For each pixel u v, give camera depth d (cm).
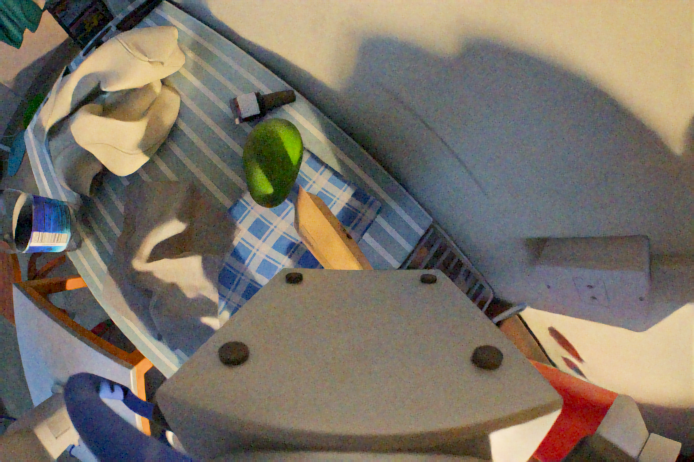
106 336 83.0
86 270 22.0
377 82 21.8
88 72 15.2
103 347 23.6
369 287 7.7
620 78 5.5
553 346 36.6
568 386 20.1
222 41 27.7
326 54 22.6
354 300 6.7
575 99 9.1
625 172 8.8
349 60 21.4
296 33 21.9
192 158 26.8
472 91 15.3
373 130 29.7
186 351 25.5
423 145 25.3
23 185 63.4
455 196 28.5
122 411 21.5
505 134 16.1
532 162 15.9
